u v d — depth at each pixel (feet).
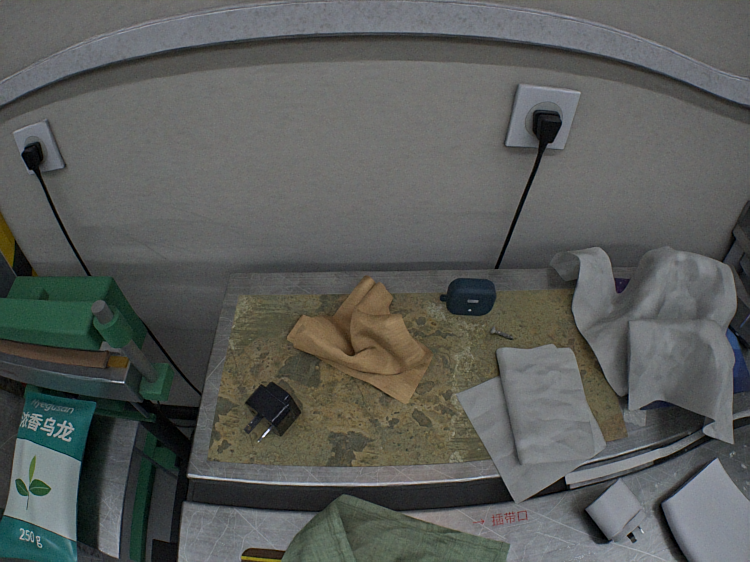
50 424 1.164
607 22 1.154
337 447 1.245
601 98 1.402
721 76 1.124
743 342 1.350
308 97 1.454
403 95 1.448
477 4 1.135
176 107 1.459
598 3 1.102
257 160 1.658
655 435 1.173
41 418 1.174
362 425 1.295
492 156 1.640
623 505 0.931
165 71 1.342
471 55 1.322
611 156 1.605
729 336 1.405
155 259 2.100
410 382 1.381
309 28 1.202
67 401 1.297
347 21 1.186
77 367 1.146
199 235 1.972
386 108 1.489
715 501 0.868
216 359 1.478
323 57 1.339
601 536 0.955
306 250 2.056
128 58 1.227
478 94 1.435
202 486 1.200
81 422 1.222
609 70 1.304
